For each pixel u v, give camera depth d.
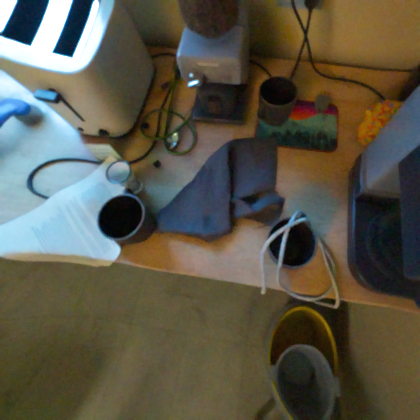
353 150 0.604
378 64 0.709
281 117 0.583
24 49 0.463
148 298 1.320
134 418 1.157
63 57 0.462
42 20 0.523
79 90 0.472
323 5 0.591
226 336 1.251
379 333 0.862
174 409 1.156
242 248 0.520
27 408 1.203
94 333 1.264
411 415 0.750
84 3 0.534
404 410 0.770
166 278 1.357
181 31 0.707
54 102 0.466
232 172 0.580
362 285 0.472
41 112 0.640
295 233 0.511
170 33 0.718
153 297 1.322
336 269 0.503
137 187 0.562
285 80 0.580
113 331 1.264
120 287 1.341
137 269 1.376
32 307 1.321
